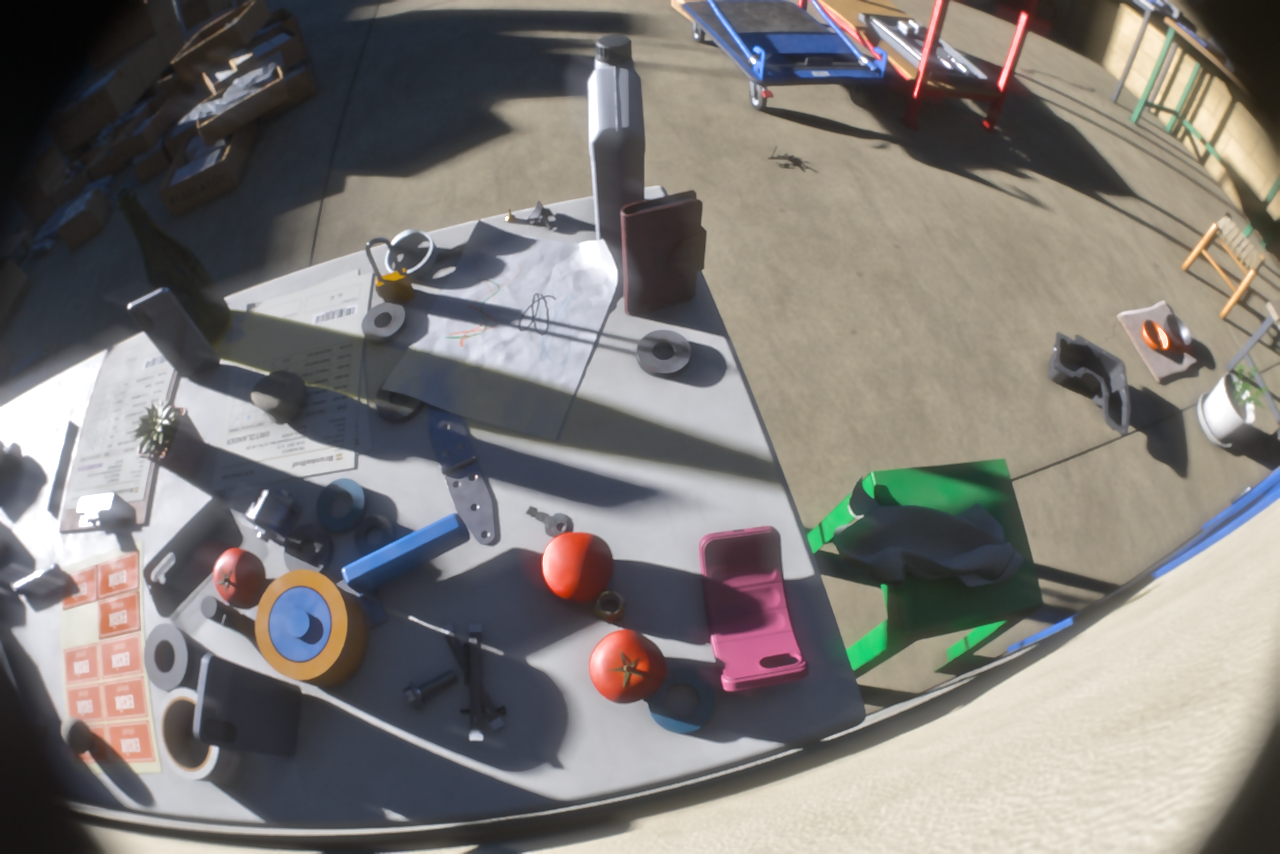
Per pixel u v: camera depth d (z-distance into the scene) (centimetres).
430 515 61.1
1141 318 175.3
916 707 82.4
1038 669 50.9
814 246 183.0
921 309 171.9
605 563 54.6
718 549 56.6
